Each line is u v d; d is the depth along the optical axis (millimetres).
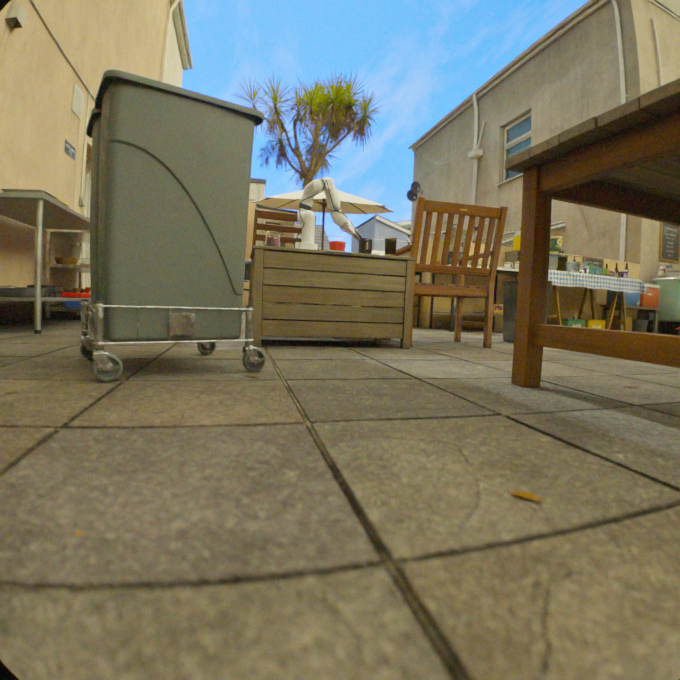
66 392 971
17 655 219
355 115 9215
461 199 11186
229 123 1263
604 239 6615
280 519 453
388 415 915
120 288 1128
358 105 9351
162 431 733
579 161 1108
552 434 810
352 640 281
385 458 654
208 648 264
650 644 259
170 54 8848
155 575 338
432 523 457
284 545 403
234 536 413
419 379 1421
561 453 698
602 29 6316
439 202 2444
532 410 1011
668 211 1474
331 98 9271
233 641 273
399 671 254
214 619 293
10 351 1586
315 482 555
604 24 6255
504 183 9317
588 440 773
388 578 357
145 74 6792
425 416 920
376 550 411
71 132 3950
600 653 259
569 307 5626
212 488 519
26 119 2983
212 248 1281
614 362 2132
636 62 5745
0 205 2422
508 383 1385
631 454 691
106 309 1127
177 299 1227
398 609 316
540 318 1315
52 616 269
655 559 373
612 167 999
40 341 1981
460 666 260
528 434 809
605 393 1258
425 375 1484
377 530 439
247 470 583
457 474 600
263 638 278
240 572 355
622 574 353
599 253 6722
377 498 515
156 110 1120
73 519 412
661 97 781
